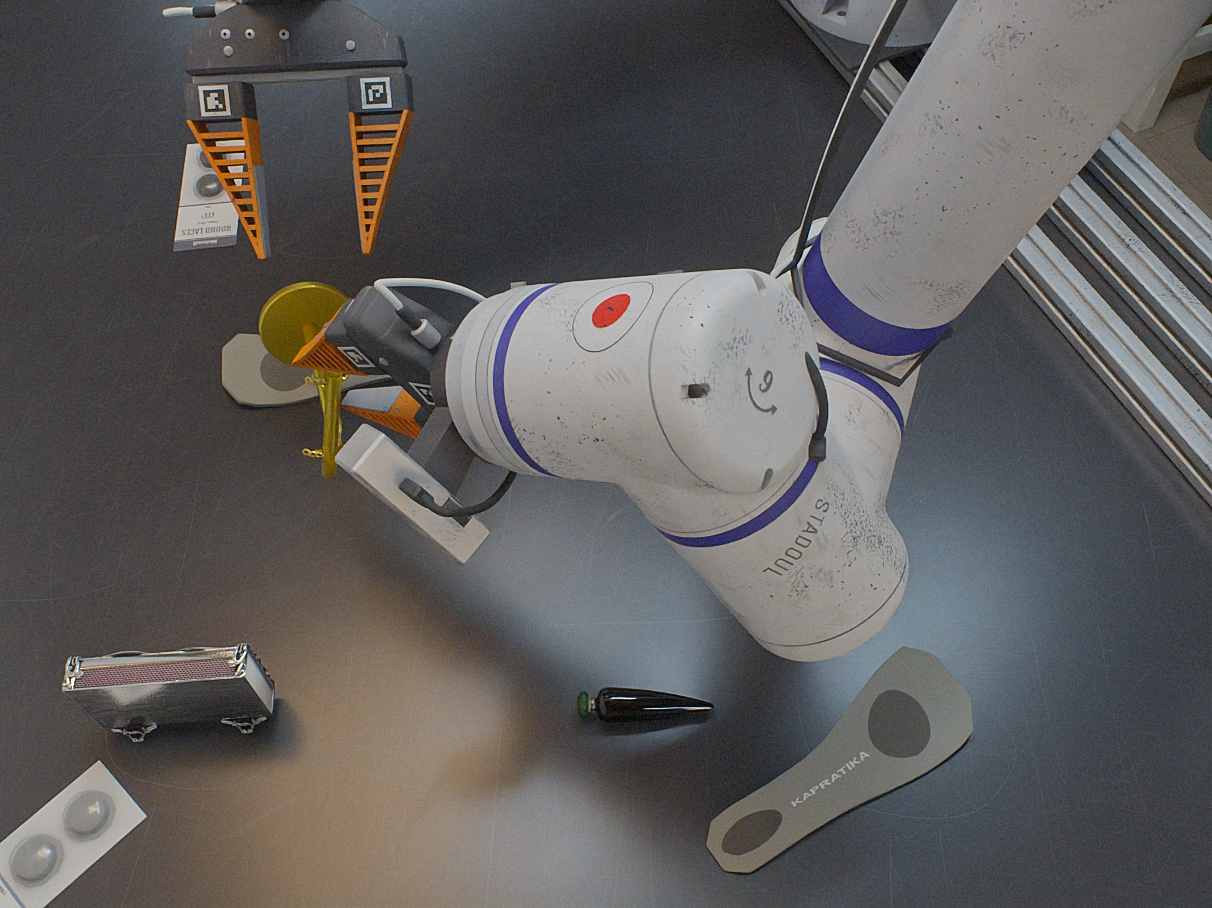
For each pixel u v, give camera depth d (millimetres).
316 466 901
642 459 511
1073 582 829
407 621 824
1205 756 756
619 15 1209
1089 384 927
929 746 760
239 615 830
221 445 914
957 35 477
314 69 730
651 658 804
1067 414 911
